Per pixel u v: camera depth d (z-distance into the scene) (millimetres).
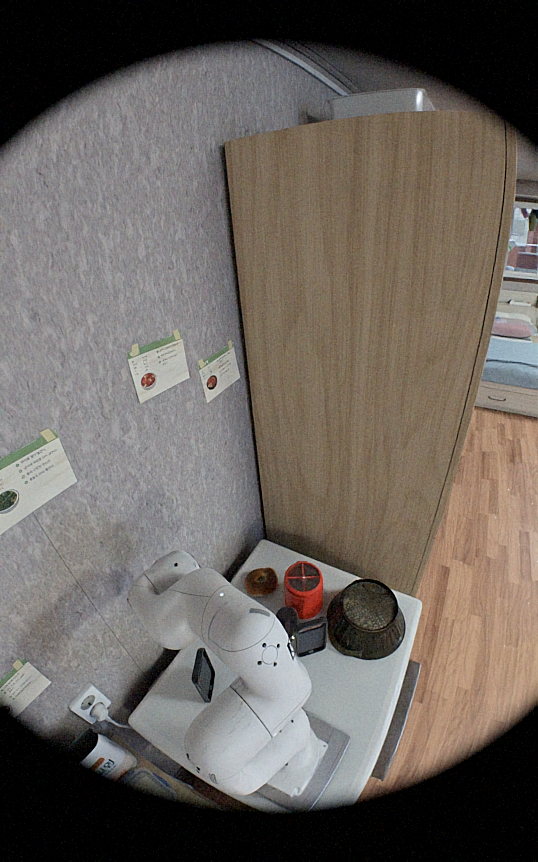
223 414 918
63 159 422
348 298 710
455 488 2497
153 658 857
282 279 763
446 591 1802
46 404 497
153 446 716
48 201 424
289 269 743
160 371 687
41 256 439
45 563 540
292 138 600
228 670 805
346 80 1097
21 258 416
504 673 1380
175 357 716
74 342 516
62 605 582
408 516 915
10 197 378
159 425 719
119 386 610
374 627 795
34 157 385
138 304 607
